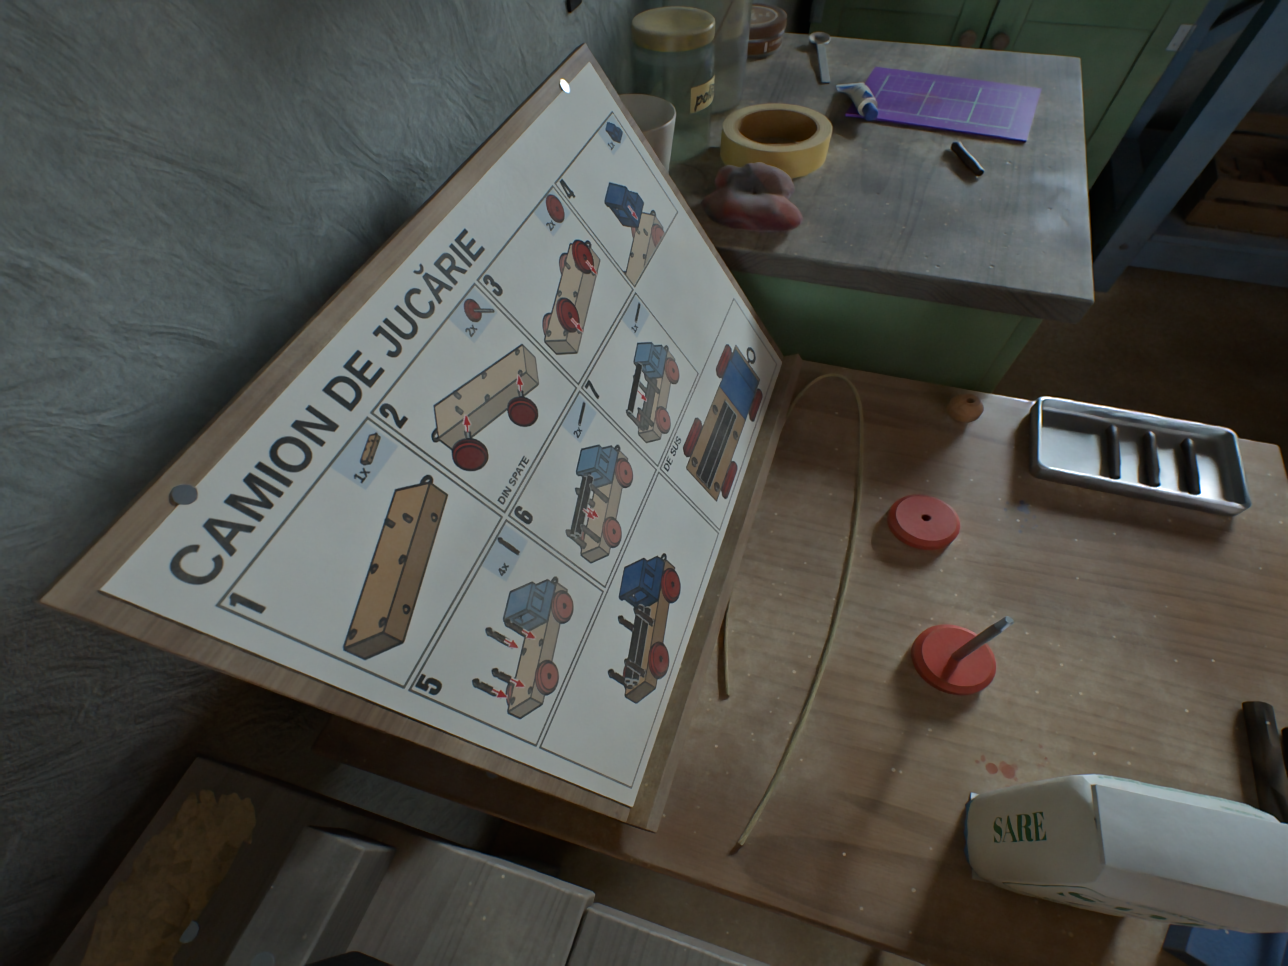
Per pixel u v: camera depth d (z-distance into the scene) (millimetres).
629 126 443
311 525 253
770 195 569
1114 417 559
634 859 383
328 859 269
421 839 307
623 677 388
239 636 230
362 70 342
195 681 351
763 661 451
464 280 322
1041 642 453
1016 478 535
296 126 313
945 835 386
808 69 774
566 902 290
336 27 319
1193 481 515
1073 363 1626
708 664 435
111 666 300
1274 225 1568
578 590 365
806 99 729
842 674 444
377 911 290
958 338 599
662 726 409
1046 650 450
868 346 638
